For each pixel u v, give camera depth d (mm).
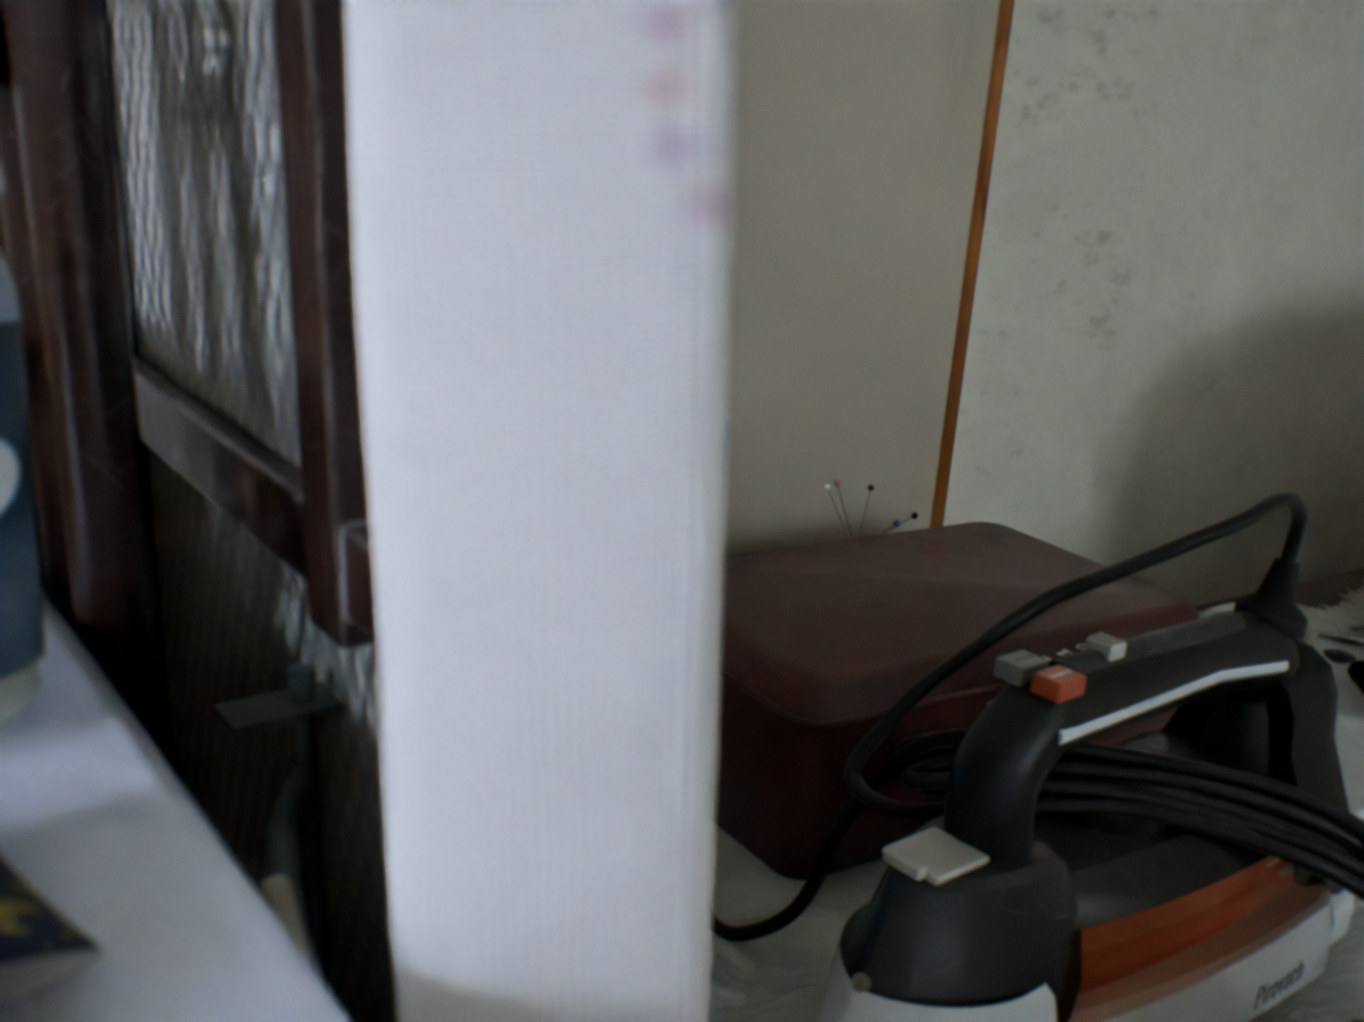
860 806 599
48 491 401
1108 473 1192
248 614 451
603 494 232
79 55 343
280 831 355
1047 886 524
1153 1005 551
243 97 377
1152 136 1105
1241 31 1131
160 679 402
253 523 393
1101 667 548
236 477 399
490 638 237
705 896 266
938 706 694
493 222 215
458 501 228
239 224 397
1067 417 1140
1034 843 540
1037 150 1036
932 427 1002
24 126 346
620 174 216
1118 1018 542
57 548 407
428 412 224
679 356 228
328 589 345
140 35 446
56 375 365
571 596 237
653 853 257
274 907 309
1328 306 1313
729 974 603
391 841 253
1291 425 1334
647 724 248
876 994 509
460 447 226
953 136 936
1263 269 1238
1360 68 1238
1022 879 518
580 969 261
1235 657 603
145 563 389
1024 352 1089
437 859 250
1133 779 589
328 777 410
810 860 680
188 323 448
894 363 963
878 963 509
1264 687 633
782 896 670
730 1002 584
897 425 982
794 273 891
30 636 312
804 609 738
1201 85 1121
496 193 214
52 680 342
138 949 243
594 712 245
